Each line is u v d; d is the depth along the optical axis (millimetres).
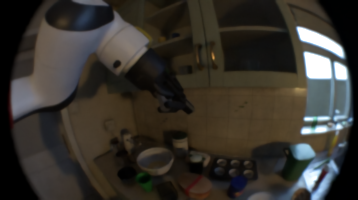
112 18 94
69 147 616
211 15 318
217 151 737
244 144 629
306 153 239
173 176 558
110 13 83
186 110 252
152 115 983
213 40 343
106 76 764
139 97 1029
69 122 508
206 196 382
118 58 135
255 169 463
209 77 394
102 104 801
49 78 52
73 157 631
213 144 744
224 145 703
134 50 139
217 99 676
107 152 810
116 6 706
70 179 503
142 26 493
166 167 521
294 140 426
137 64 153
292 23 159
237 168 520
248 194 330
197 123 777
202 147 793
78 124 589
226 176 478
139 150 854
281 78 252
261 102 539
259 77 294
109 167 585
